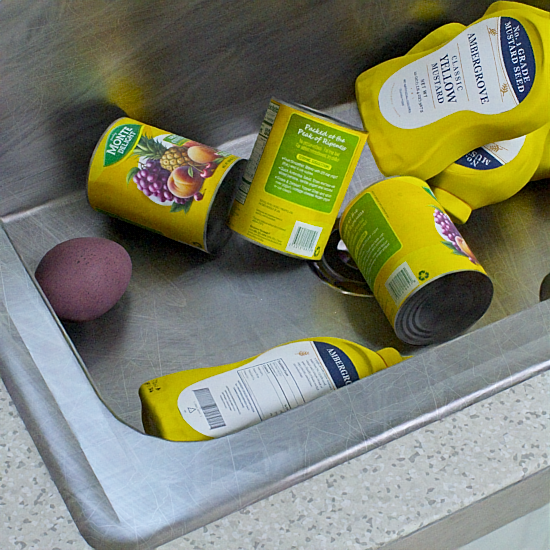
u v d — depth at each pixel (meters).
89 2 0.898
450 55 0.930
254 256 0.965
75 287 0.870
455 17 1.092
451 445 0.608
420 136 0.922
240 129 1.049
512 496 0.604
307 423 0.611
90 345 0.900
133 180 0.927
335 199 0.915
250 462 0.594
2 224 0.699
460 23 1.100
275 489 0.585
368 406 0.619
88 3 0.898
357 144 0.909
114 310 0.923
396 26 1.064
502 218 1.002
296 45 1.021
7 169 0.955
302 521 0.576
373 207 0.908
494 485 0.593
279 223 0.902
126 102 0.971
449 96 0.917
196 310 0.926
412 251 0.875
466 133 0.917
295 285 0.946
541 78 0.890
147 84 0.970
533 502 0.623
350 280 0.951
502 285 0.953
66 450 0.594
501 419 0.619
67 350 0.637
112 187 0.935
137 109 0.981
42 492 0.582
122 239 0.973
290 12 0.996
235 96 1.023
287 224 0.902
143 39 0.942
